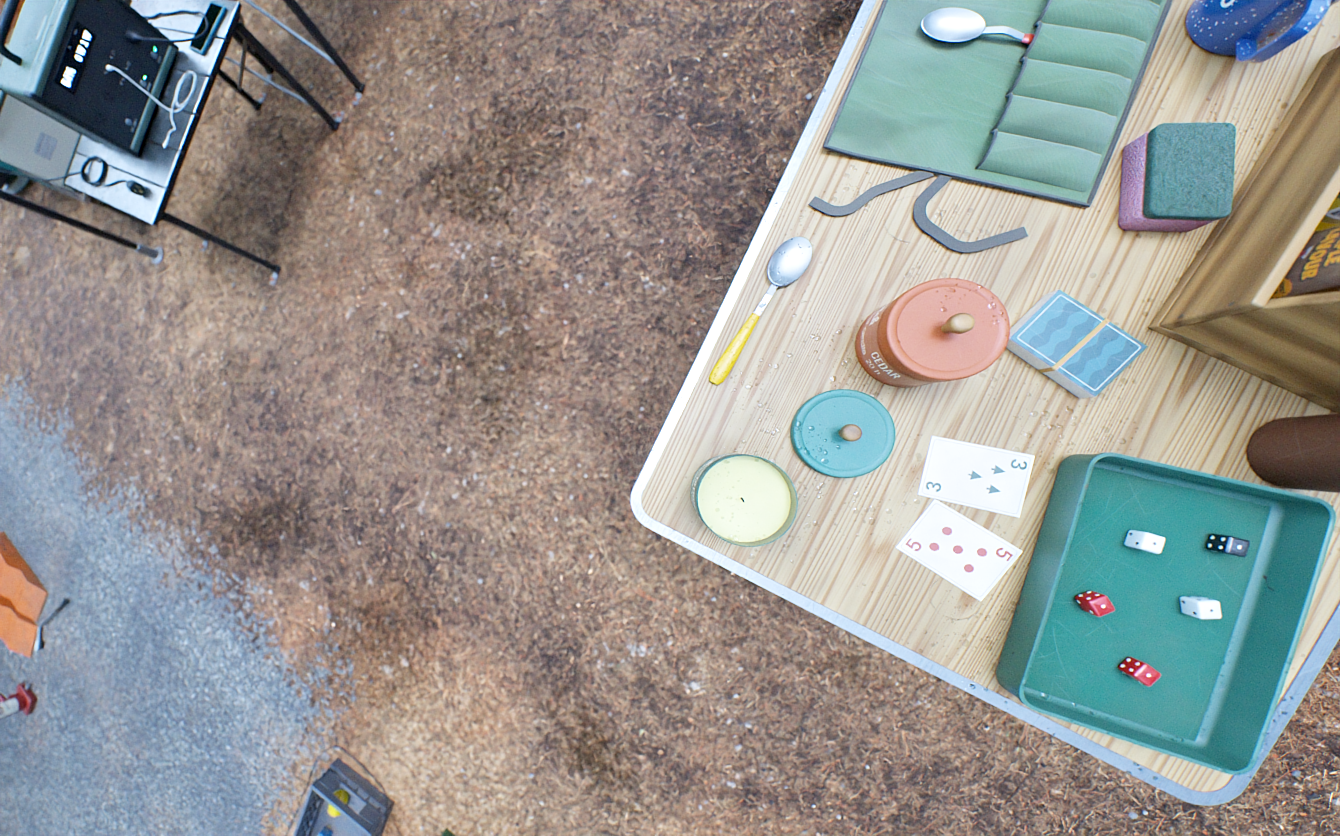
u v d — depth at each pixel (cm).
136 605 176.1
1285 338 28.8
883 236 42.3
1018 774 86.1
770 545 43.9
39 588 196.9
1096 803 81.5
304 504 150.2
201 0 116.0
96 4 98.9
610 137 123.0
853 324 42.7
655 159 118.5
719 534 41.4
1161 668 33.3
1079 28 37.0
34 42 97.4
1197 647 32.7
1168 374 34.7
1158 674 32.3
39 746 194.7
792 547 43.3
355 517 143.0
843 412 41.8
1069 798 83.0
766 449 44.6
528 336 127.4
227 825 154.1
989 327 34.2
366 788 133.2
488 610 126.3
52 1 96.1
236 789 153.5
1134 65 35.8
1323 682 71.6
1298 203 28.4
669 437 47.6
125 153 122.4
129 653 176.2
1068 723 35.4
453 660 128.9
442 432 134.5
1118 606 34.6
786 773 100.0
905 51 42.1
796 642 101.2
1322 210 27.1
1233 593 32.1
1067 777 83.4
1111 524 35.1
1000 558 37.8
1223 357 33.2
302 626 147.6
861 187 43.1
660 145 118.3
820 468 42.0
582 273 123.3
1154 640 33.6
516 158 132.0
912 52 41.9
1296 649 30.9
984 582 38.0
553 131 128.7
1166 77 35.6
